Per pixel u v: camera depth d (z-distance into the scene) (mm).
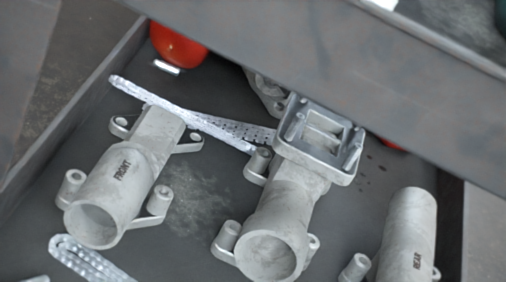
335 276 977
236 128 1110
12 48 531
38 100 1212
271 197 907
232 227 917
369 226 1075
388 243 947
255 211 910
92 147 975
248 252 894
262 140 1114
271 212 870
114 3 1492
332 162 899
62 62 1302
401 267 899
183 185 989
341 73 491
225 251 915
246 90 1198
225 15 489
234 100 1167
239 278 912
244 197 1018
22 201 870
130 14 1486
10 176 790
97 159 963
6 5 516
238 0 482
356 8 468
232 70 1223
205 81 1173
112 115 1034
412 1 677
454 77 476
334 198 1090
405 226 959
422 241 943
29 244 831
